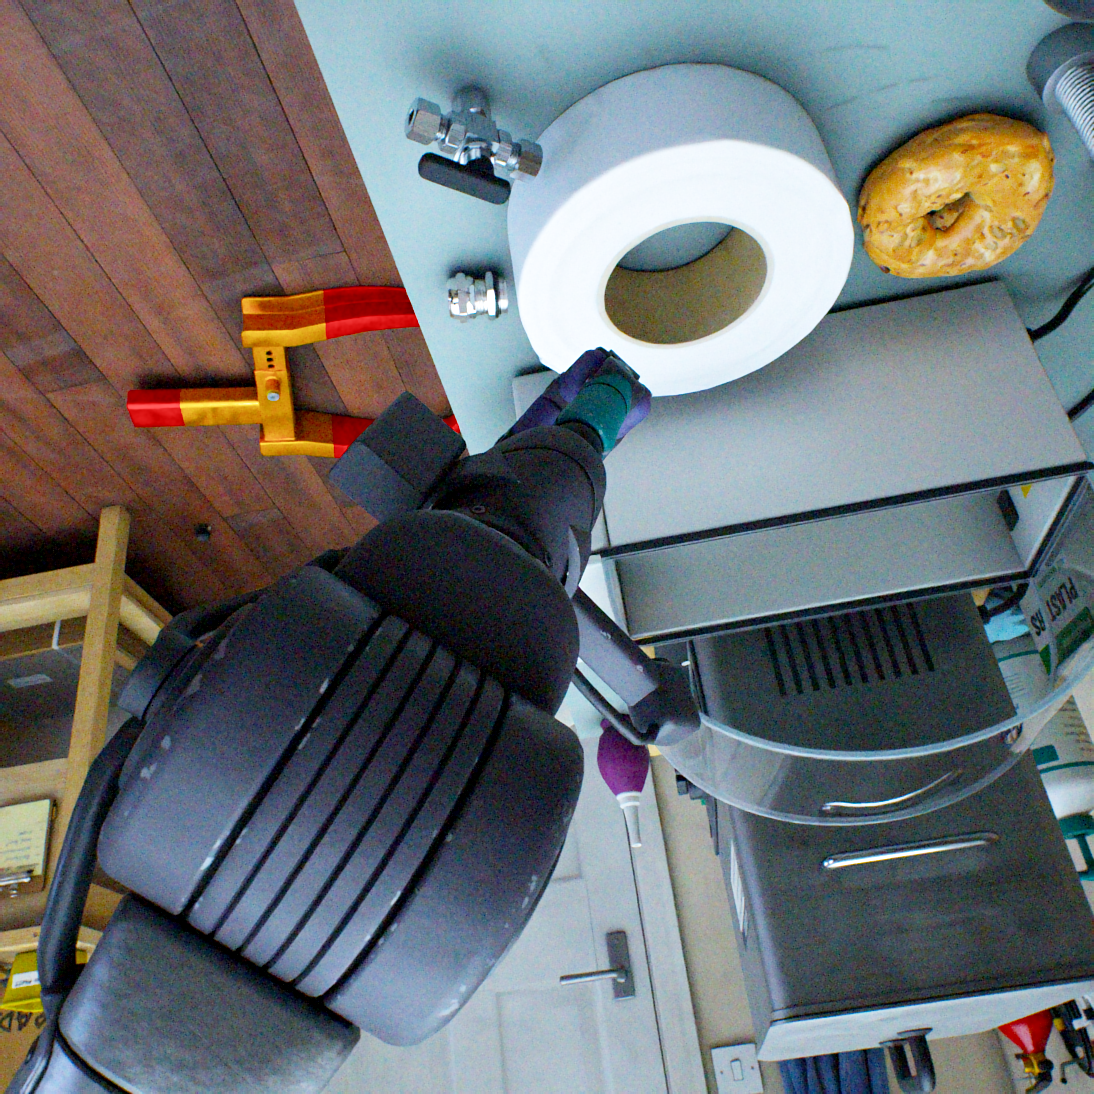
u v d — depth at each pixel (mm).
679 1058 1974
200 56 1326
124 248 1580
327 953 147
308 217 1568
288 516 2267
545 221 426
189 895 149
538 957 2121
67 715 2599
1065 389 658
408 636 168
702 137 400
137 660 2228
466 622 189
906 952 535
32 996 1659
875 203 477
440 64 414
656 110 411
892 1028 581
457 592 190
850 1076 1769
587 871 2192
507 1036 2064
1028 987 515
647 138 405
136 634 2244
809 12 413
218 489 2149
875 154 478
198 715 142
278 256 1627
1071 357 630
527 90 428
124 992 151
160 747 141
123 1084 148
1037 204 473
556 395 289
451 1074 2041
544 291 456
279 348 1708
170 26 1288
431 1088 2034
